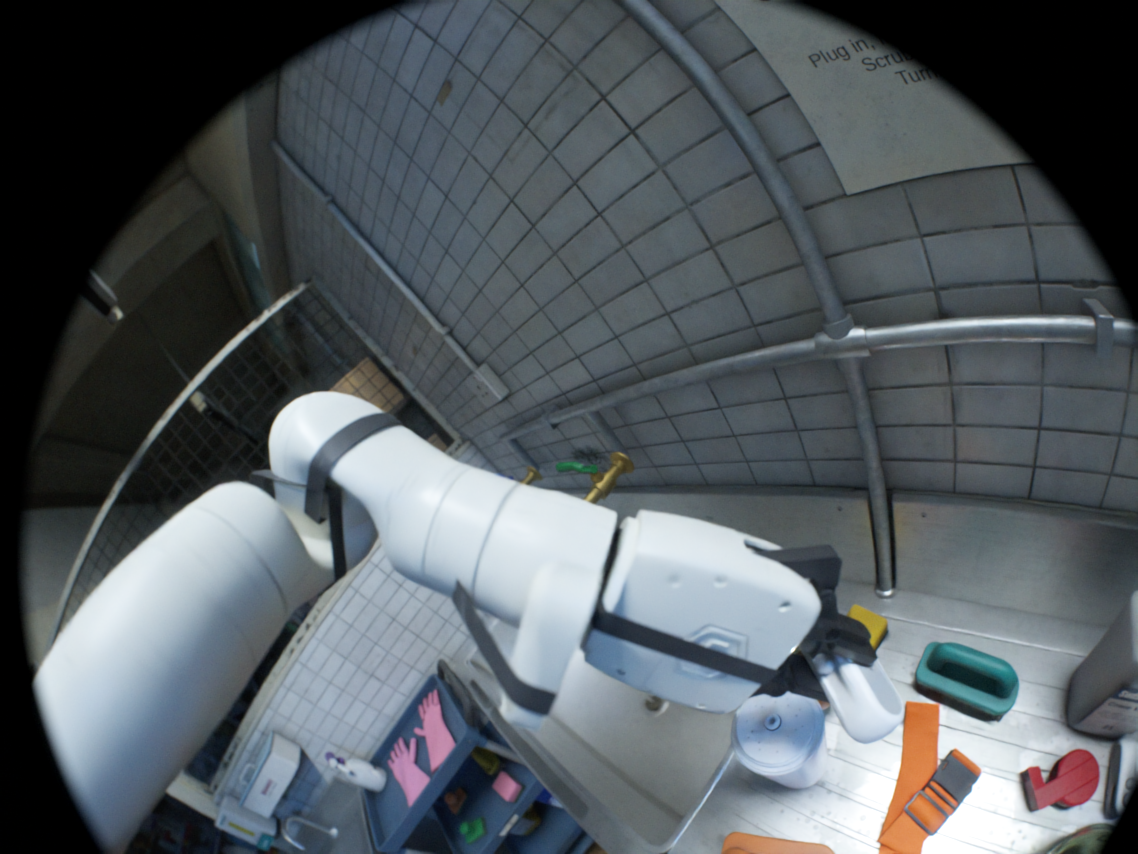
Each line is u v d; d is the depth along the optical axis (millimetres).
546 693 130
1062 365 131
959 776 256
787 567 167
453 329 664
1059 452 179
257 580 100
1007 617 324
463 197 360
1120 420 101
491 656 144
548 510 164
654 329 427
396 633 1053
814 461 442
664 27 91
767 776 304
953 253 150
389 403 1059
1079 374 121
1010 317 136
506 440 875
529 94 197
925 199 131
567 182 292
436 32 118
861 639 181
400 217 434
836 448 402
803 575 168
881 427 335
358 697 983
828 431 391
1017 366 171
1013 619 315
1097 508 162
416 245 486
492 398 752
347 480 144
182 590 69
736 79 127
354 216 465
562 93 189
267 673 5733
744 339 365
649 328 430
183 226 515
